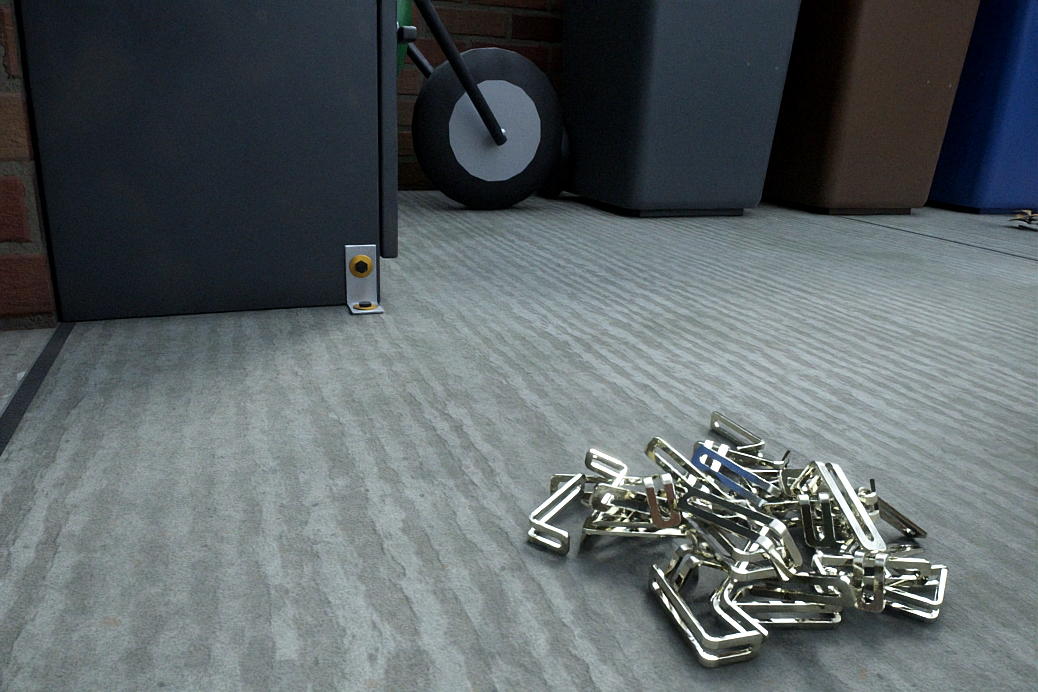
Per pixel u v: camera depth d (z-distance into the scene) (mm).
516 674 312
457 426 548
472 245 1225
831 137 1740
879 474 502
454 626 339
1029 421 602
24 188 678
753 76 1576
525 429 549
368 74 778
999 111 1904
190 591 353
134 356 658
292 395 590
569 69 1748
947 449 544
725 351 746
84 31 669
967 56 1958
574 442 531
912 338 821
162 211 744
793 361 726
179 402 566
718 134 1595
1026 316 943
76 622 326
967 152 1999
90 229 723
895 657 329
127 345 685
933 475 503
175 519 412
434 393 607
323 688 299
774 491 426
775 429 567
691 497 373
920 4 1669
